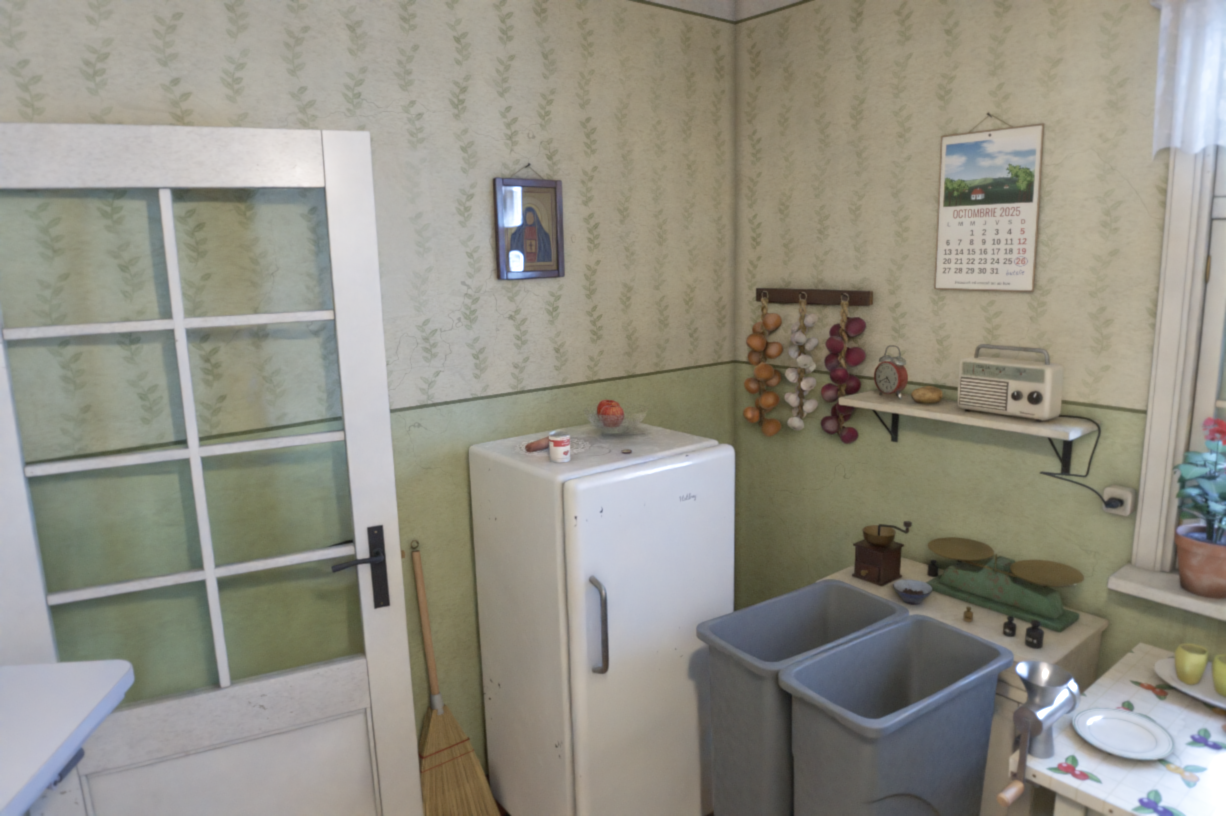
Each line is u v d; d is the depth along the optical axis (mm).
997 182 2215
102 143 1625
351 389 1932
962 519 2443
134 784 1856
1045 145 2105
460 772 2399
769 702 1801
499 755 2450
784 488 2995
